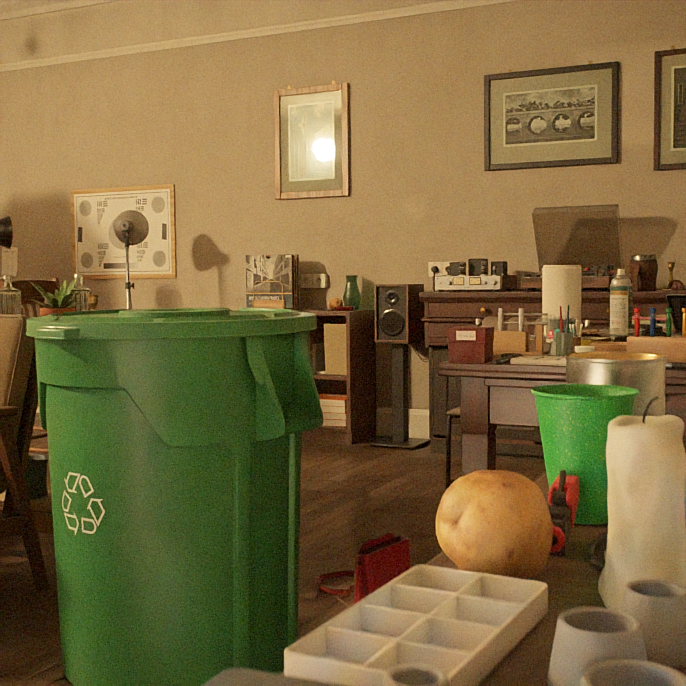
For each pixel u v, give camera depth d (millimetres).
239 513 2130
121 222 5587
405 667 411
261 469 2179
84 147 6573
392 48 5549
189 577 2111
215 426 2085
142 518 2091
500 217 5331
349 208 5730
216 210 6139
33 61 6696
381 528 3631
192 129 6181
